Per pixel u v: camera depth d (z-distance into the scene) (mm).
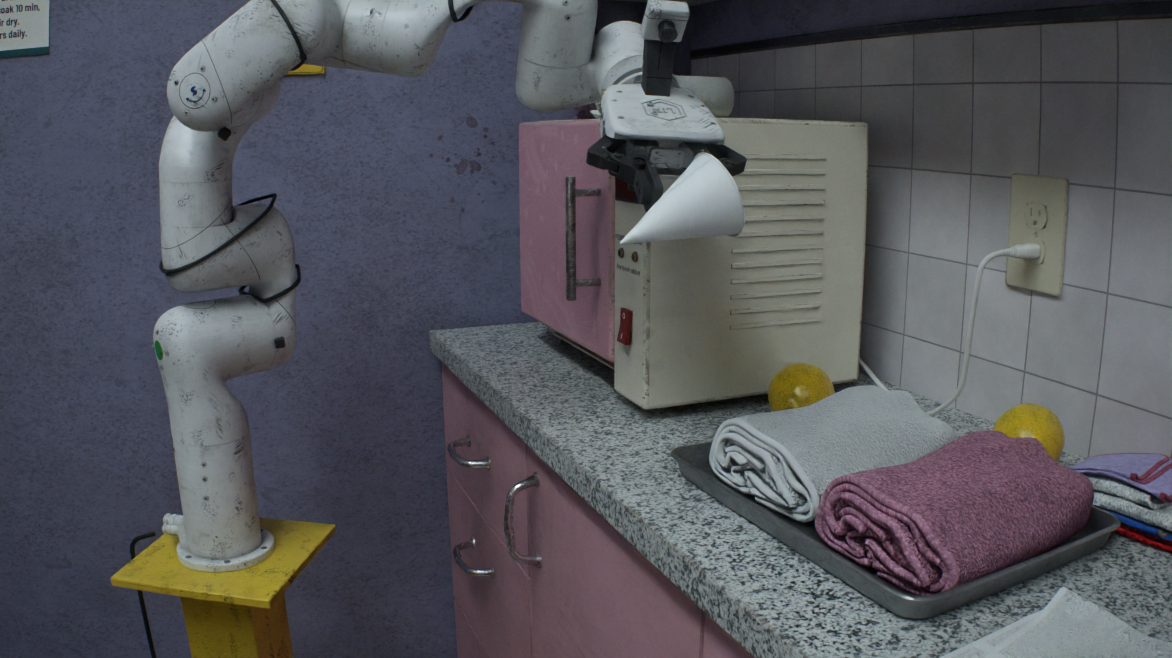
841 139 1097
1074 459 904
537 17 878
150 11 1310
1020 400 994
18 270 1301
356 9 900
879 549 668
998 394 1027
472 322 1608
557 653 1114
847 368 1162
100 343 1373
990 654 515
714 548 737
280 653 1125
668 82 826
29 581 1380
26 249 1301
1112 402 868
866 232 1239
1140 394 833
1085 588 629
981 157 1023
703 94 1300
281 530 1157
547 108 939
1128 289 841
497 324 1626
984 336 1044
